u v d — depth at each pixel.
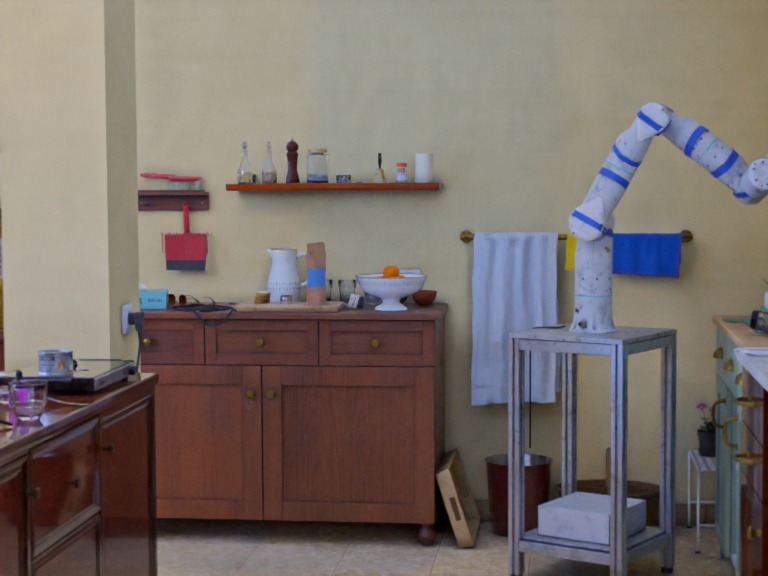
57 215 4.170
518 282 5.812
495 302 5.830
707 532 5.768
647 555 5.424
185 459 5.633
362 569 5.246
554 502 5.136
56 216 4.170
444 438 5.958
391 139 5.930
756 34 5.737
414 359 5.497
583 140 5.842
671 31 5.774
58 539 3.350
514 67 5.853
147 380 4.021
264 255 6.022
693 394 5.860
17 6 4.142
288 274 5.842
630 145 4.886
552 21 5.824
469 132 5.892
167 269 6.010
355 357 5.522
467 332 5.947
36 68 4.148
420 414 5.508
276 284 5.836
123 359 4.308
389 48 5.905
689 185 5.806
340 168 5.961
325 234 5.987
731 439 5.337
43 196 4.171
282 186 5.790
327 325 5.526
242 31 5.969
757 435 3.923
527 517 5.690
